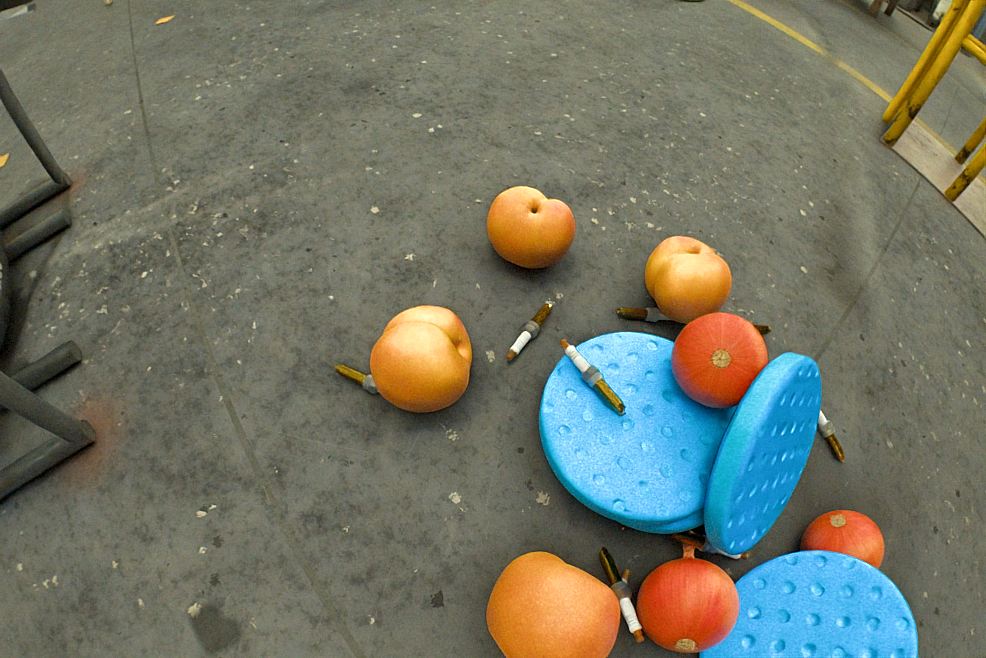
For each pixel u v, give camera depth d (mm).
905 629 183
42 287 406
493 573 305
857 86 934
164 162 535
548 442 317
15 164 533
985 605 258
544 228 407
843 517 286
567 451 310
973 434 381
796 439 299
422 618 283
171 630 250
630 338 374
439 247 476
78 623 233
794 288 487
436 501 333
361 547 308
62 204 483
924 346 454
